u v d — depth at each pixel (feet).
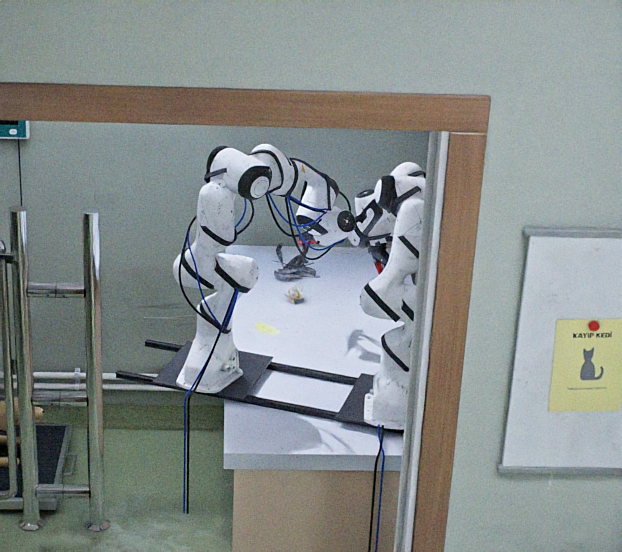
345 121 8.286
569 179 8.550
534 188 8.565
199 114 8.226
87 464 17.427
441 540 9.590
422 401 9.164
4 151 16.681
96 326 15.074
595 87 8.310
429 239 8.798
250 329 14.981
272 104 8.221
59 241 17.202
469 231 8.623
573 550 9.725
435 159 8.617
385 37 8.122
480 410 9.213
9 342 15.160
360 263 16.741
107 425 18.281
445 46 8.162
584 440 9.256
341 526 13.089
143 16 8.005
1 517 16.292
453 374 9.044
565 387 9.072
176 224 17.178
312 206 13.904
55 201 16.979
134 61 8.114
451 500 9.502
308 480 12.858
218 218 12.929
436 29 8.116
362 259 16.855
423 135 16.839
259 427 13.090
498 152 8.455
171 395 18.188
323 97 8.217
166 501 16.744
